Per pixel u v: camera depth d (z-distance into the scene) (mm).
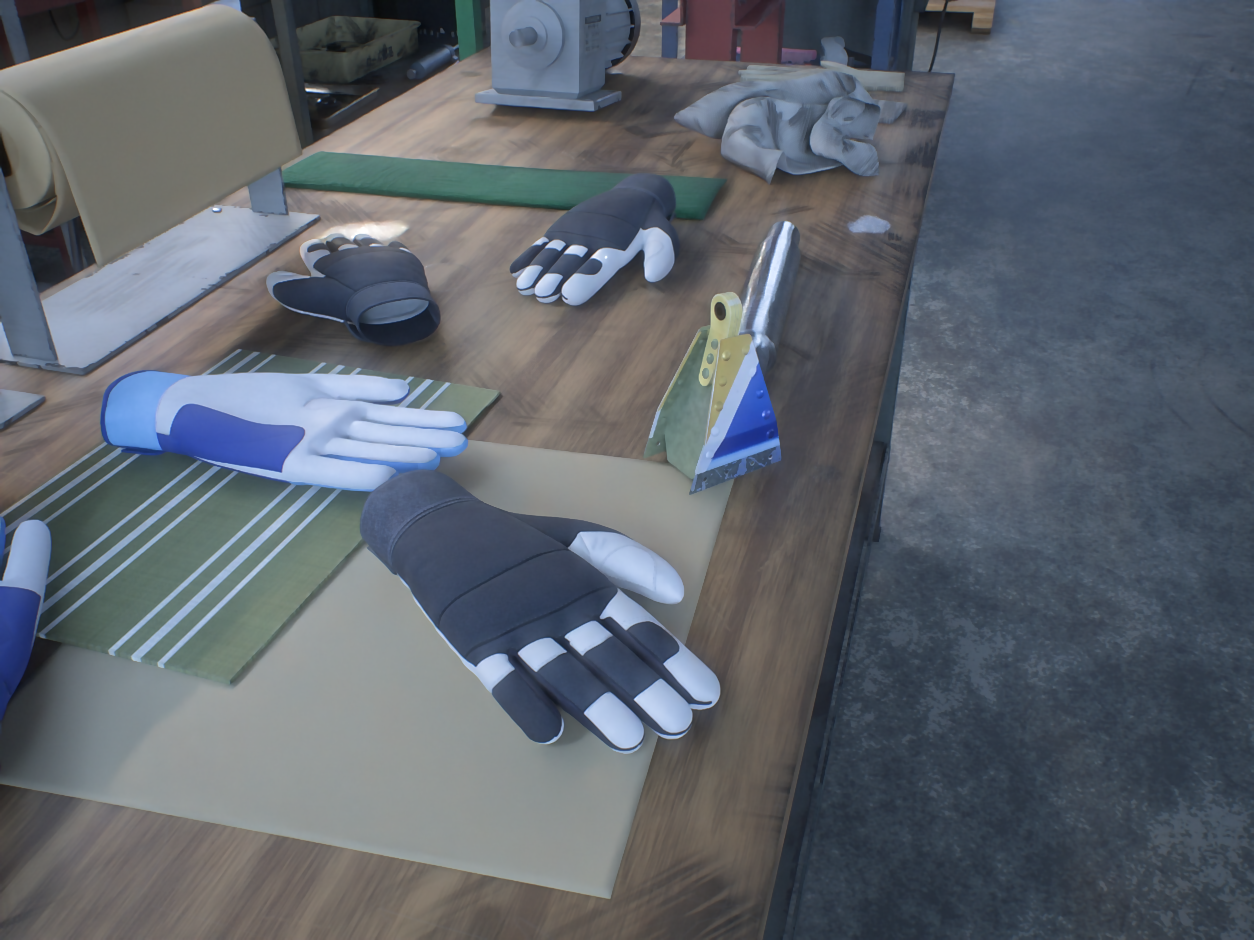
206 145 1006
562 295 1013
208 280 1063
